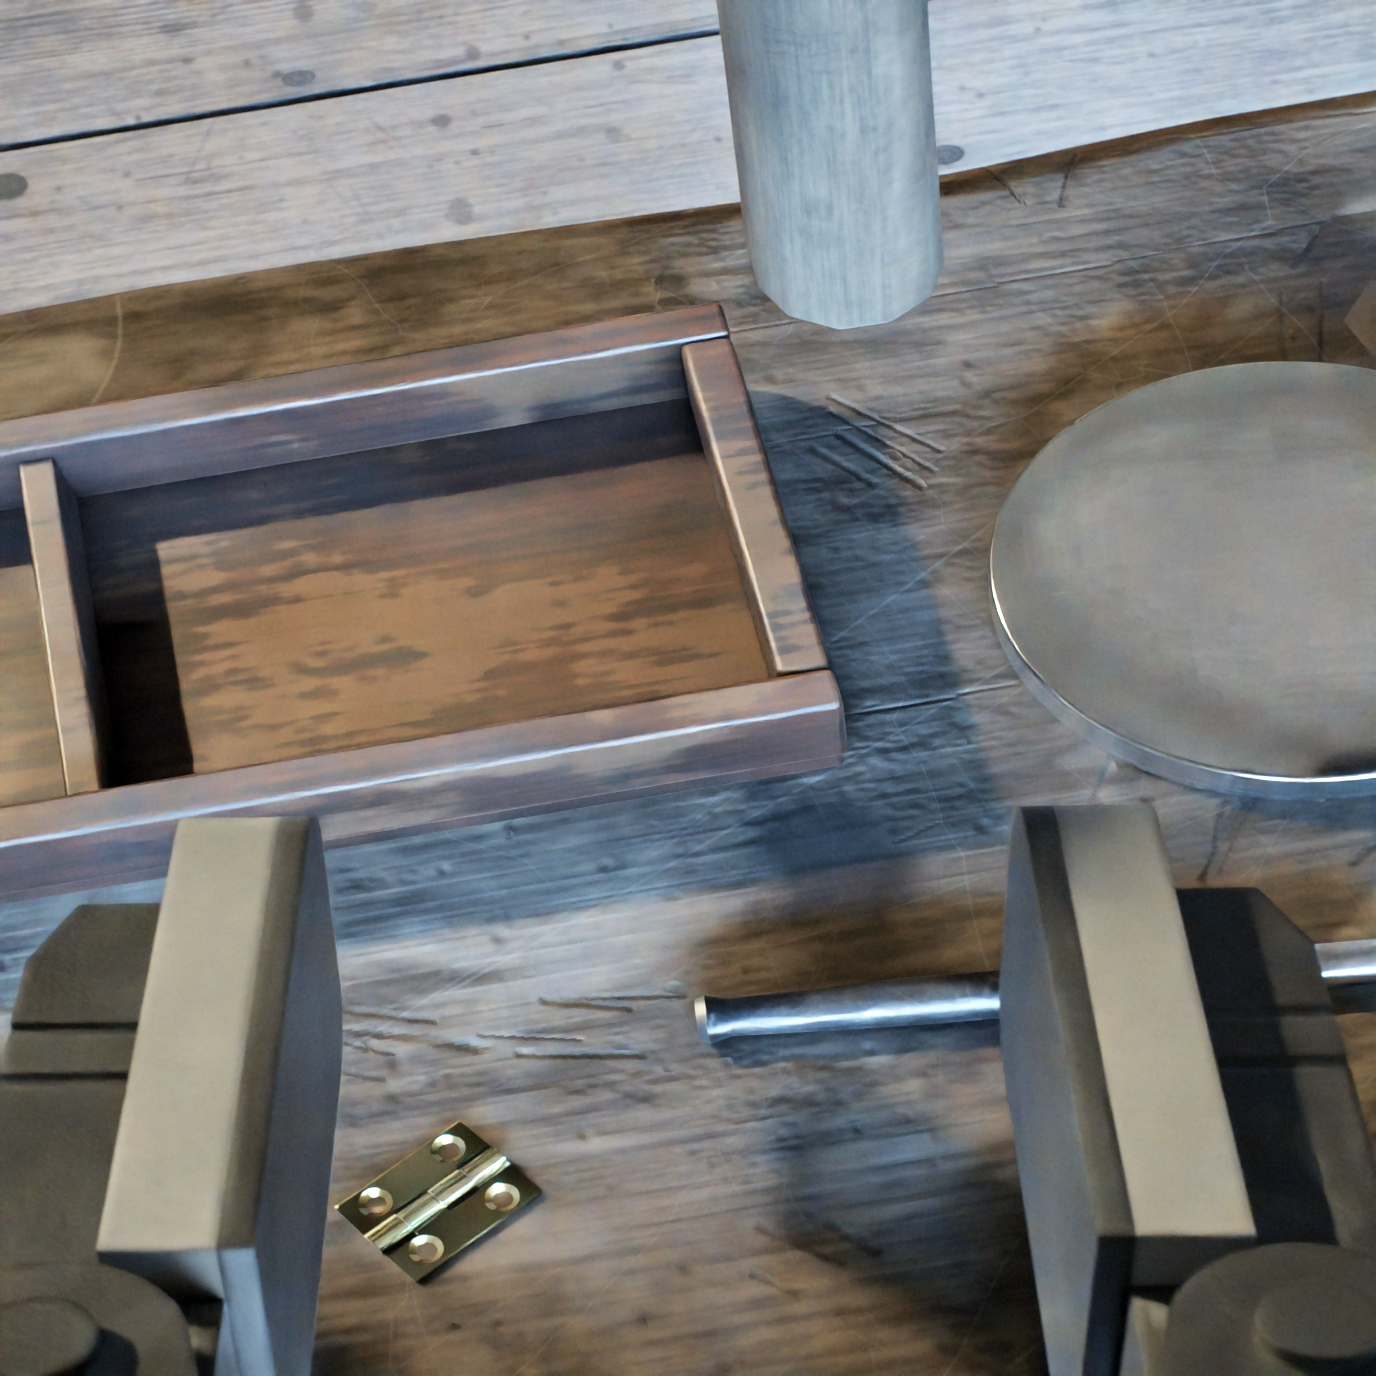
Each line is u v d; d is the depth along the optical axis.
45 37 1.804
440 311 0.617
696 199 1.702
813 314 0.442
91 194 1.738
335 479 0.590
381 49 1.778
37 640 0.575
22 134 1.765
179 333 0.619
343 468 0.591
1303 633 0.551
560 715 0.534
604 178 1.715
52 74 1.788
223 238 1.714
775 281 0.441
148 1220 0.145
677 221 0.627
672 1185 0.516
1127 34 1.741
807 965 0.535
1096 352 0.599
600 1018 0.533
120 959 0.166
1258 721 0.542
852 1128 0.519
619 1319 0.504
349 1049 0.534
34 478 0.574
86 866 0.541
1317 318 0.600
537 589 0.573
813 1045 0.527
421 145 1.738
